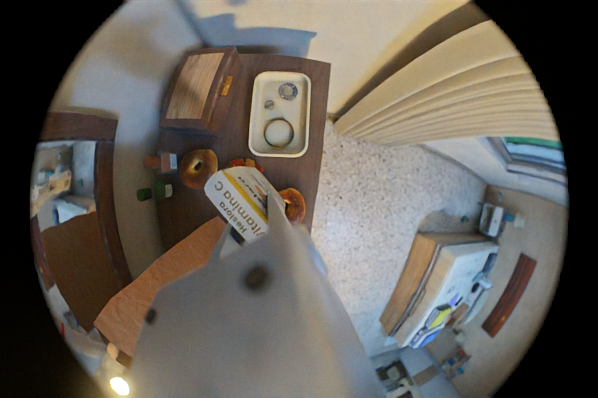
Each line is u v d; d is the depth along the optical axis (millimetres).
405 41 243
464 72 162
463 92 230
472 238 1366
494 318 766
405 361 1815
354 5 169
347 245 1396
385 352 2147
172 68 253
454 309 1211
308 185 376
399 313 1416
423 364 1577
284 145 335
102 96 86
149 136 277
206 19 202
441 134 596
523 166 404
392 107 548
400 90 406
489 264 1020
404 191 1335
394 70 417
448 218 1493
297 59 297
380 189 1305
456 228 1560
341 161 1220
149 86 207
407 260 1526
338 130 1105
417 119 542
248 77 299
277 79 301
